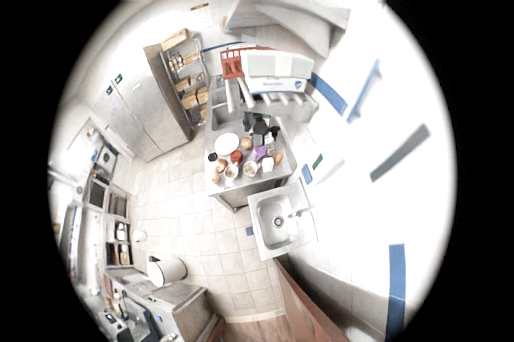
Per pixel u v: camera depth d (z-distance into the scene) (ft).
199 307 2.465
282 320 2.711
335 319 0.660
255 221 2.281
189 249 4.401
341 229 1.149
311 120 1.476
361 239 0.737
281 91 1.104
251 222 4.935
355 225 0.874
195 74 4.478
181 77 4.428
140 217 4.855
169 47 2.005
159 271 2.273
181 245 4.449
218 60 4.428
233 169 2.619
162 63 2.541
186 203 5.313
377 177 0.366
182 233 4.700
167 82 3.465
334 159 0.945
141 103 2.848
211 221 4.975
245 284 3.795
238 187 2.518
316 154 1.192
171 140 5.794
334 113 0.965
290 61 0.753
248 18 0.636
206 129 3.254
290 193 2.476
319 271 1.698
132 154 6.909
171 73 3.405
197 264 4.122
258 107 1.211
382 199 0.326
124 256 2.744
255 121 1.402
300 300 0.980
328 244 1.464
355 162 0.557
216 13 1.707
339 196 1.191
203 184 5.694
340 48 0.401
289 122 2.230
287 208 2.552
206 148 2.963
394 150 0.211
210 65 4.554
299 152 2.148
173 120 4.752
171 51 2.639
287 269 4.000
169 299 1.735
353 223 0.913
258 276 3.950
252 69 0.816
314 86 1.107
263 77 0.929
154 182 5.851
